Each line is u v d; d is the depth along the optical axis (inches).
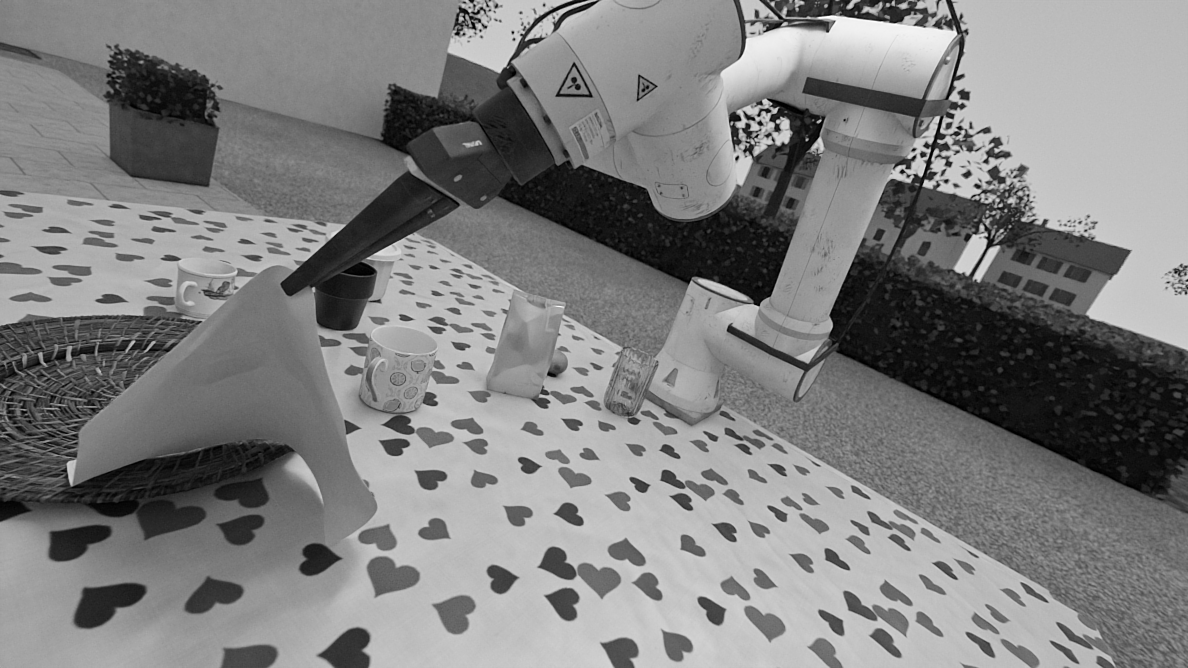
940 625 23.94
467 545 18.80
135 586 13.60
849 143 25.35
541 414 29.70
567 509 22.61
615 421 32.06
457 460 23.18
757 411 149.39
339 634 14.27
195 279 25.96
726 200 17.58
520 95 12.67
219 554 15.23
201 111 159.94
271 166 230.57
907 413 206.73
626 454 28.76
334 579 15.76
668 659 17.17
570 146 13.03
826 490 33.12
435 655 14.64
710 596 20.61
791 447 38.11
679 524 24.38
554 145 13.18
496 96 13.13
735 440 35.56
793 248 29.79
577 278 230.34
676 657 17.36
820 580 24.04
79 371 20.07
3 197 31.98
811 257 28.83
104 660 11.88
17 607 12.25
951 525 121.83
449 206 14.73
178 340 23.49
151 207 38.81
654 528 23.45
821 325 30.76
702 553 22.95
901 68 23.04
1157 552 153.65
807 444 138.70
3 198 31.85
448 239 216.05
